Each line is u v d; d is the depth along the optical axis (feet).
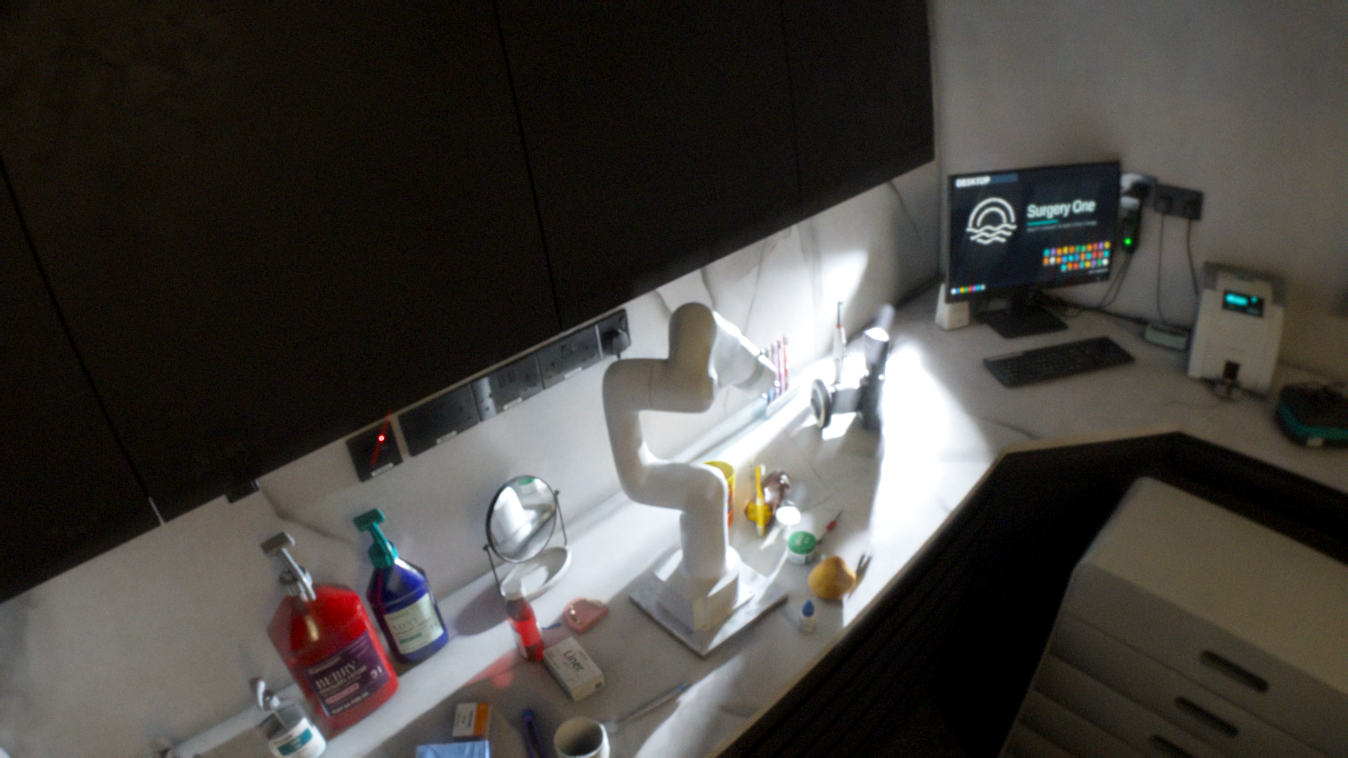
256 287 2.191
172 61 1.836
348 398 2.489
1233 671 2.795
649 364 3.316
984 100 6.028
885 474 4.615
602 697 3.557
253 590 3.732
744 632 3.728
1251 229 4.173
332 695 3.536
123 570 3.275
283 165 2.124
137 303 1.990
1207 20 3.786
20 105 1.632
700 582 3.767
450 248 2.547
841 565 3.736
